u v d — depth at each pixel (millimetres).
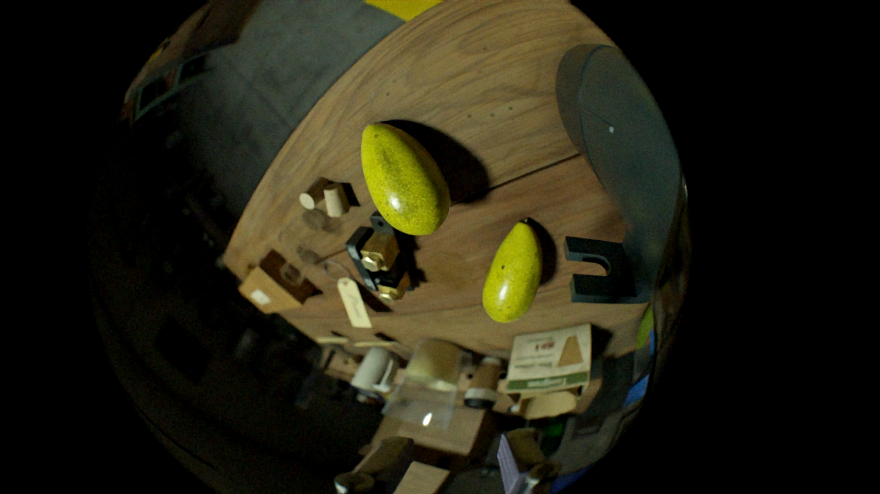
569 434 1183
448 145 168
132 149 1268
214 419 1485
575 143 103
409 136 153
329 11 578
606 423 822
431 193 142
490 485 1241
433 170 145
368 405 3117
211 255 1860
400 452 60
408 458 61
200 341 1821
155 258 1618
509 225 195
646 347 894
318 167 231
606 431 704
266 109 1085
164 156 1333
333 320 540
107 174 838
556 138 124
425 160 145
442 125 158
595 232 153
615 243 72
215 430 1322
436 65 124
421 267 281
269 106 1064
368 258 228
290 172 250
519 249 170
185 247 1976
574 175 134
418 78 137
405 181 141
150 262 1549
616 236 141
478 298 283
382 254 228
